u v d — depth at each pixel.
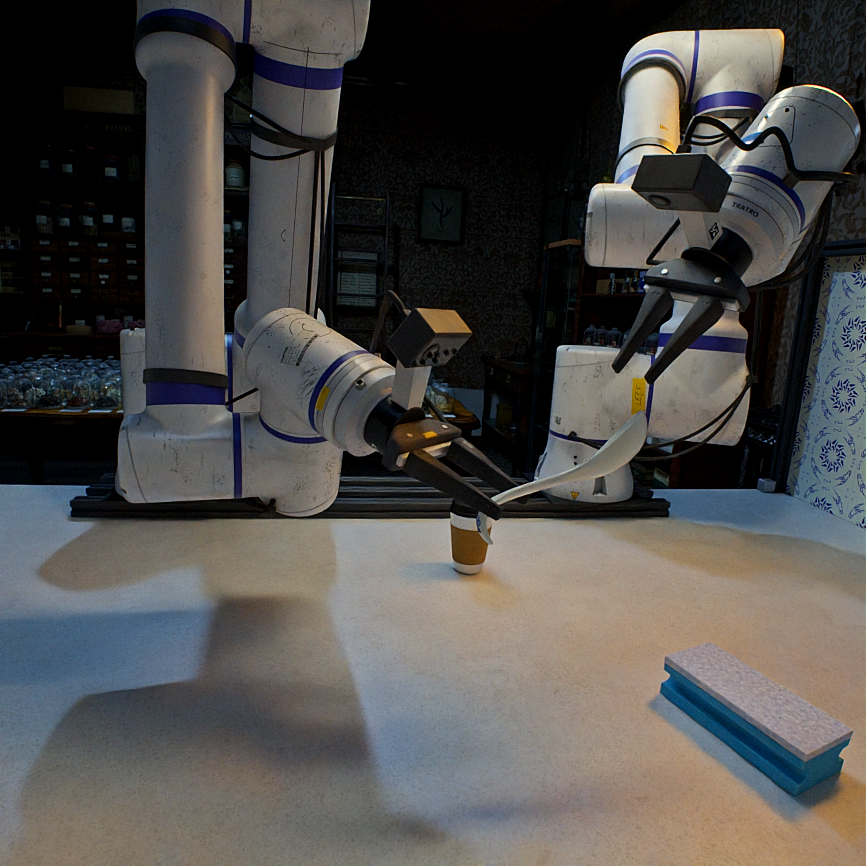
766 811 0.469
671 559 0.974
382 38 3.714
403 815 0.456
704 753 0.536
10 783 0.453
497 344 5.079
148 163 0.645
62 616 0.701
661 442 2.592
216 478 0.645
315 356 0.591
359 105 4.482
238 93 4.140
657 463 2.771
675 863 0.421
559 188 4.576
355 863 0.412
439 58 4.146
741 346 1.053
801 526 1.159
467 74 4.420
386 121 4.541
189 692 0.584
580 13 3.110
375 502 1.084
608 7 3.255
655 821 0.459
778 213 0.521
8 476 3.738
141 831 0.423
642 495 1.237
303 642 0.685
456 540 0.874
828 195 0.610
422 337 0.520
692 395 1.061
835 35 1.952
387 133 4.562
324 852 0.419
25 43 3.947
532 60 3.802
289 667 0.637
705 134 1.028
